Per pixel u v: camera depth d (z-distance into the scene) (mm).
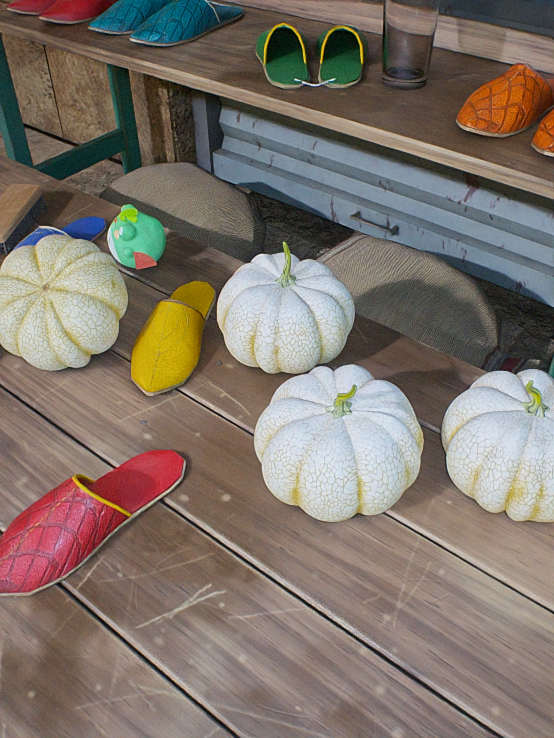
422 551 714
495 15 1219
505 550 713
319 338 853
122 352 950
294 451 686
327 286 874
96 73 1785
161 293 1047
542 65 1014
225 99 1727
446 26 1073
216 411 869
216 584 690
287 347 841
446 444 753
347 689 611
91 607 674
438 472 789
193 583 691
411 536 727
